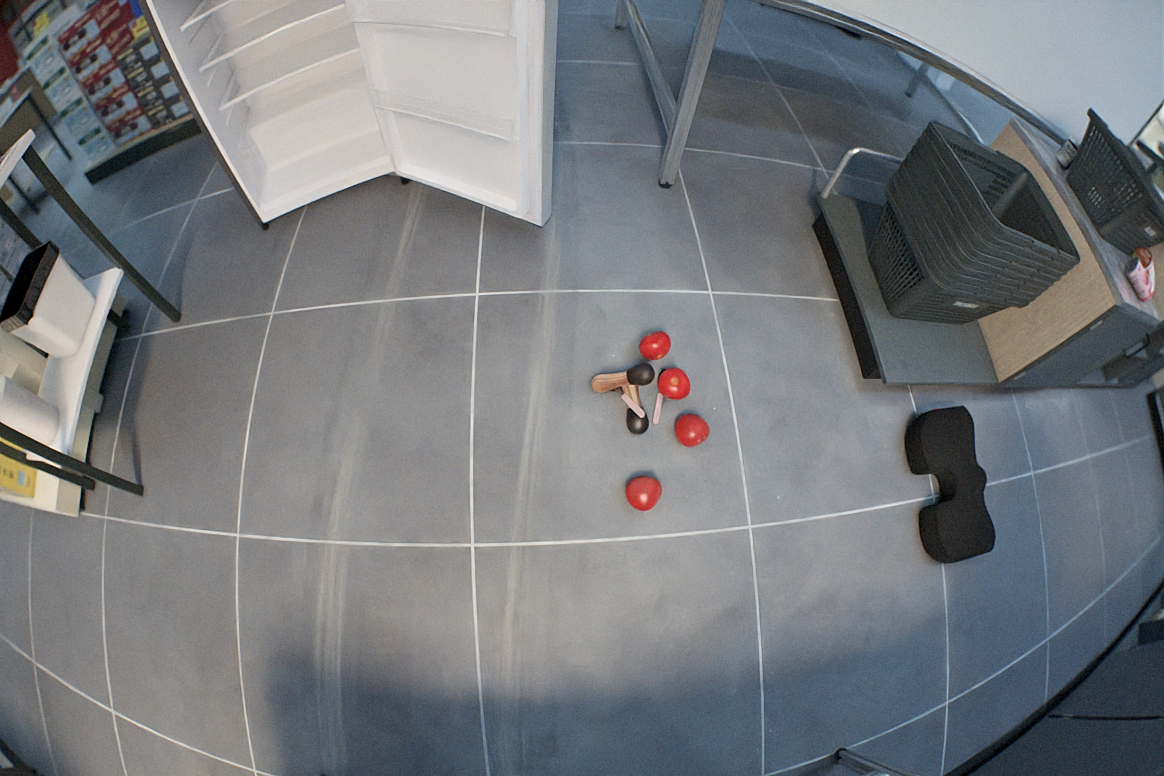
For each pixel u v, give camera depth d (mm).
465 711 841
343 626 878
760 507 1039
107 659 713
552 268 1220
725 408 1117
